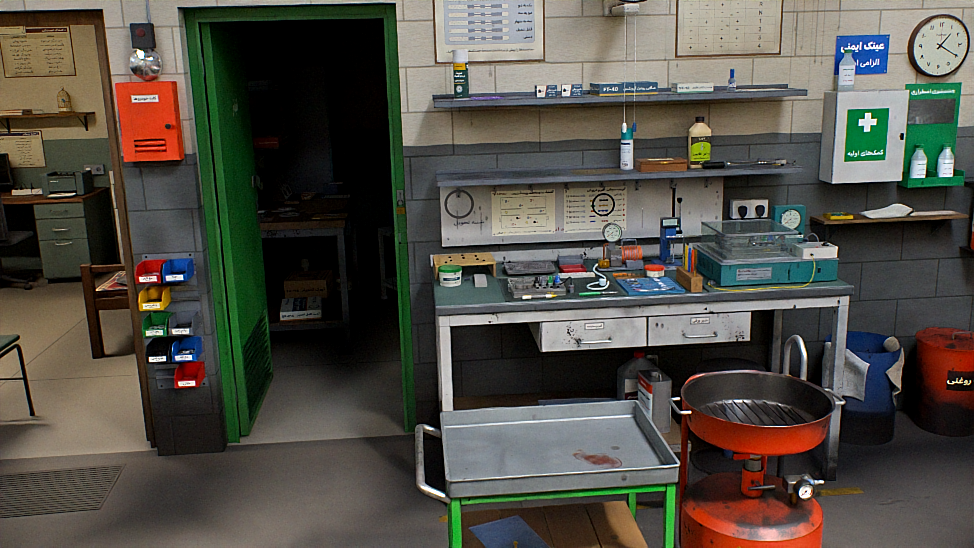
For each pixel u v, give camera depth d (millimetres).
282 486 3920
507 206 4091
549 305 3522
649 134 4106
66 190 7631
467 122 4018
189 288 4067
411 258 4141
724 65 4063
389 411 4720
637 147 4116
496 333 4265
